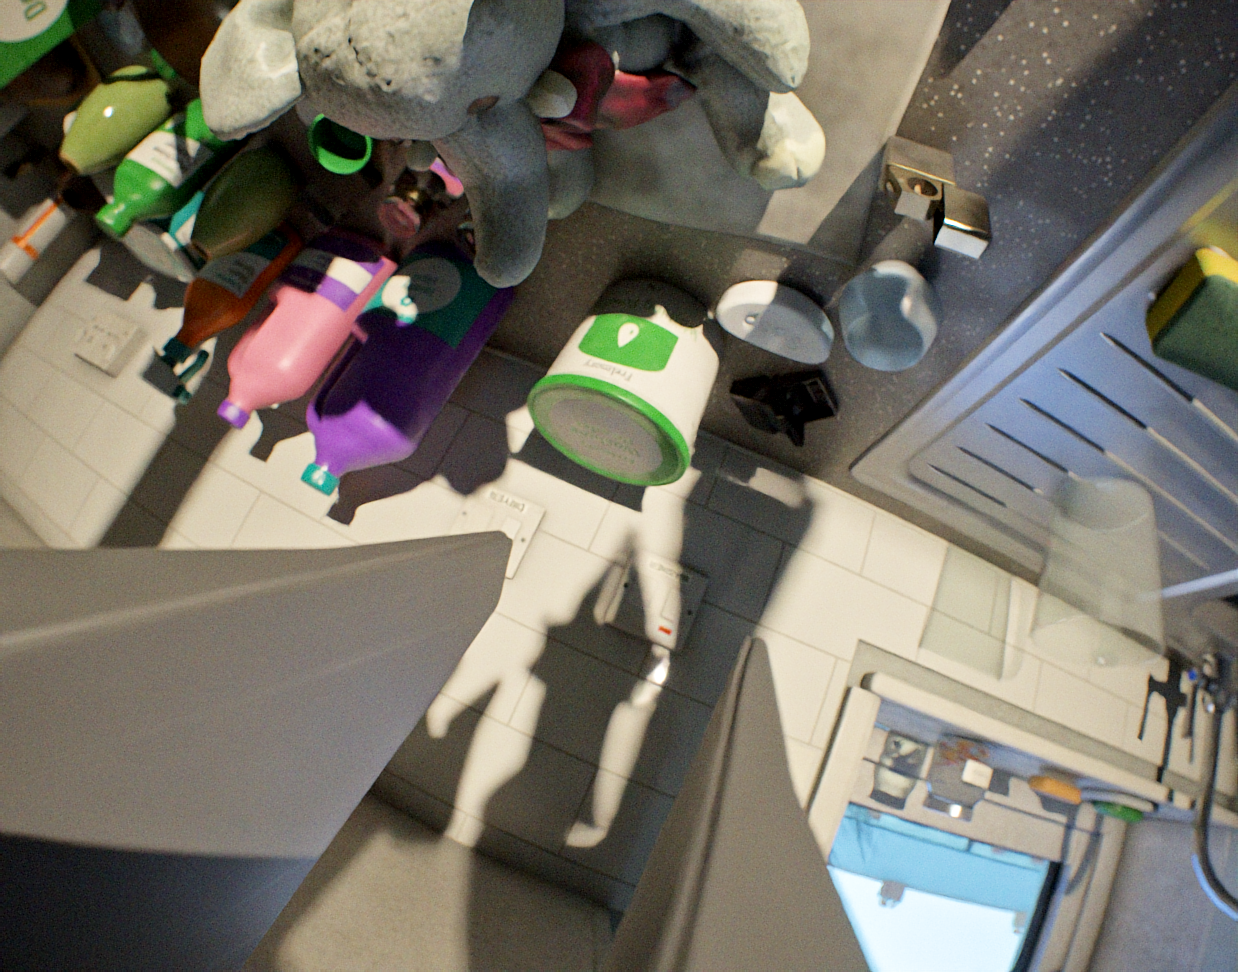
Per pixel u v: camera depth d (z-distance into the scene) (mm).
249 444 553
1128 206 170
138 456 539
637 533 544
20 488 511
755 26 150
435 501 543
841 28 174
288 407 571
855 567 546
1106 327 240
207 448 548
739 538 549
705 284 381
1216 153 122
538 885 414
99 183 334
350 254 461
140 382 575
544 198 185
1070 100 149
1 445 530
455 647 67
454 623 65
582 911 393
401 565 52
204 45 199
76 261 655
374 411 386
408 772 454
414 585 55
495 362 602
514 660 496
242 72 112
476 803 450
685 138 269
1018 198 206
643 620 504
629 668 500
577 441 445
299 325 433
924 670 520
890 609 532
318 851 52
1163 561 381
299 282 443
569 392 372
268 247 482
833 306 344
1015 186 202
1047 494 403
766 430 486
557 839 444
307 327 436
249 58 109
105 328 575
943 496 487
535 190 179
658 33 168
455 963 245
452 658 67
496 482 554
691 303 395
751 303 346
